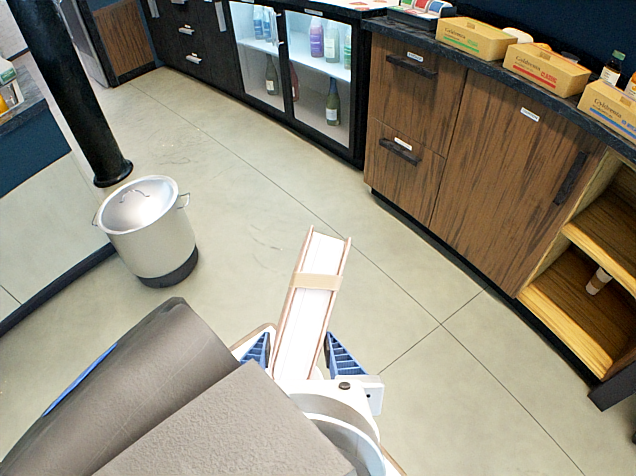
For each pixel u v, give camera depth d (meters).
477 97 0.949
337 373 0.212
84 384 0.052
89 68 2.965
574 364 1.371
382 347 1.458
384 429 1.321
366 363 1.432
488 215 1.246
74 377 1.482
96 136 1.763
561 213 0.981
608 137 0.688
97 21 2.228
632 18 0.633
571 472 1.200
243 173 1.981
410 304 1.536
